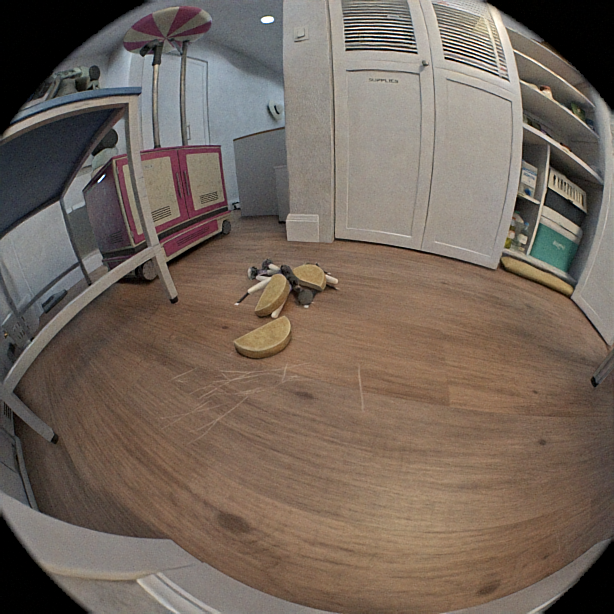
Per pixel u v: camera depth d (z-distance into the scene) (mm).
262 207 1670
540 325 485
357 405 348
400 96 470
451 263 840
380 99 509
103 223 597
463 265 833
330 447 292
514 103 234
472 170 576
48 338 207
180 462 255
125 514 151
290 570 143
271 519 204
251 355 427
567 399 256
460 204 699
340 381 389
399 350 444
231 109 1559
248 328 513
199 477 241
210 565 131
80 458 192
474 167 562
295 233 1009
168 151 605
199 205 938
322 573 140
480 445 256
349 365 418
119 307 638
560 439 195
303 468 266
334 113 623
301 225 972
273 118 2335
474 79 254
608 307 323
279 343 436
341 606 93
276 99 2150
